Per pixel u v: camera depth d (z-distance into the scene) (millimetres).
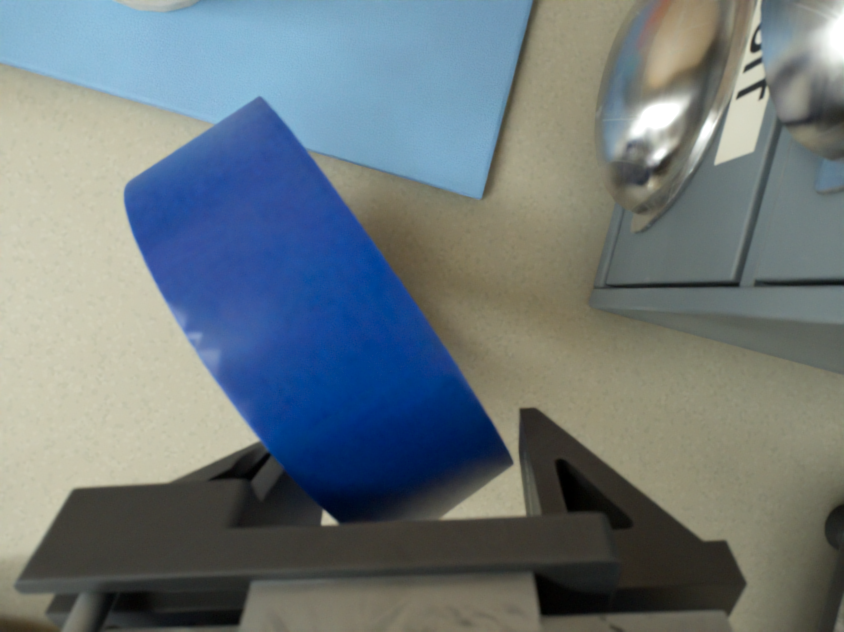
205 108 196
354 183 208
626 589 92
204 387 205
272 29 198
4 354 197
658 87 168
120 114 198
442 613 70
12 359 198
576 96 215
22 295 197
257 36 197
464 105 206
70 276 199
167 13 194
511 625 68
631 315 207
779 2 108
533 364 218
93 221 199
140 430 204
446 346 214
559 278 218
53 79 195
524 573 73
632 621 72
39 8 189
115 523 83
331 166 207
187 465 206
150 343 203
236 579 76
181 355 204
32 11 189
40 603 203
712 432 228
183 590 84
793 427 232
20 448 199
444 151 206
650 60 171
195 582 77
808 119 108
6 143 194
